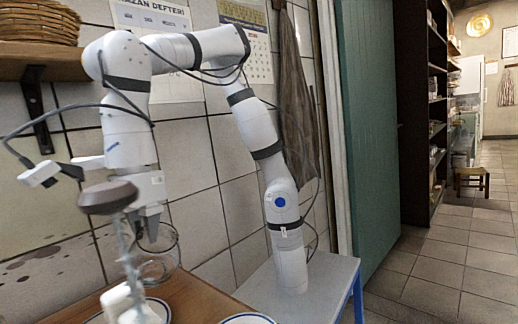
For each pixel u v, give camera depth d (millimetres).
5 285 512
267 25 1090
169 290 591
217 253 922
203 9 848
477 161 4331
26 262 537
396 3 2110
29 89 528
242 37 613
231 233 971
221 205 930
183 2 793
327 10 1319
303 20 1294
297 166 1189
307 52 1330
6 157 510
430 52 3065
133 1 680
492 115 5883
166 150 766
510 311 1365
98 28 624
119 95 360
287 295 717
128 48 363
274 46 1129
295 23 1243
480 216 2442
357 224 1587
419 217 2381
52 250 568
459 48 5023
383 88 1836
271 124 667
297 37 1259
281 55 1097
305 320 622
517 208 2501
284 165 718
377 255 1870
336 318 638
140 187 383
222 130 925
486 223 2300
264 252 1117
